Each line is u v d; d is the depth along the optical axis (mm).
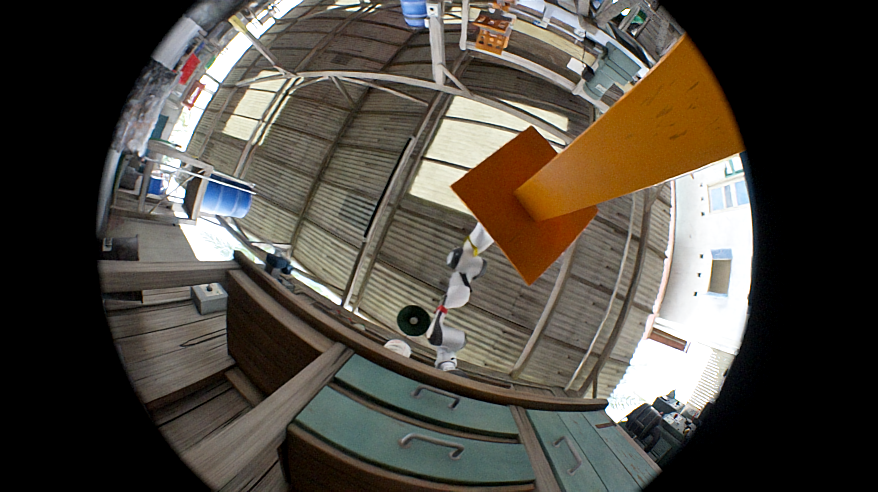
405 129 2851
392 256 2562
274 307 475
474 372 1544
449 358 776
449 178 2462
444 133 2598
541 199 384
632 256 1579
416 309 1520
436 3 786
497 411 385
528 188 403
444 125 2626
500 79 2447
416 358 1212
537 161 488
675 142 66
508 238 485
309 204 3269
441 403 380
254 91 2779
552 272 1923
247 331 521
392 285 2481
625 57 331
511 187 491
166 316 356
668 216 1369
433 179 2528
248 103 2775
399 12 3133
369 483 152
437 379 460
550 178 311
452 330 819
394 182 2019
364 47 3164
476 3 3046
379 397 336
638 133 106
